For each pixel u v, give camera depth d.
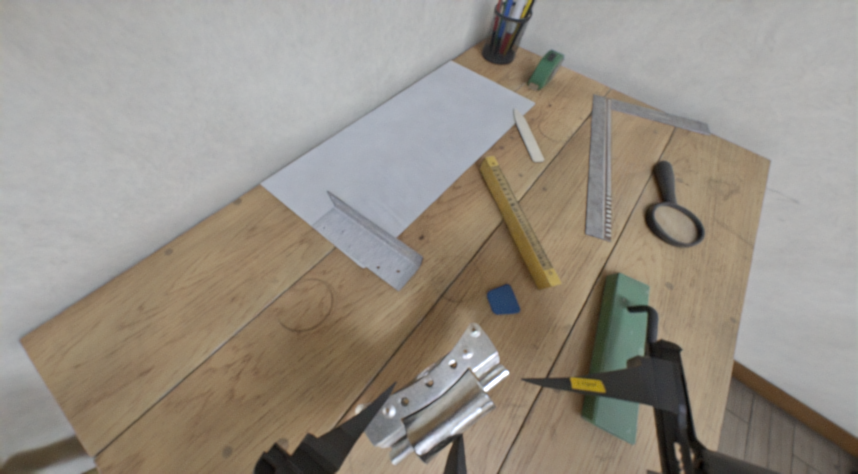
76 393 0.258
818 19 0.388
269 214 0.367
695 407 0.291
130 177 0.263
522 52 0.622
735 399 1.048
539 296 0.339
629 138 0.501
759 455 0.964
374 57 0.409
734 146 0.513
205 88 0.263
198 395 0.264
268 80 0.306
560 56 0.505
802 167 0.512
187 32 0.226
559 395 0.287
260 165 0.375
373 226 0.327
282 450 0.159
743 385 1.073
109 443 0.243
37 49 0.175
